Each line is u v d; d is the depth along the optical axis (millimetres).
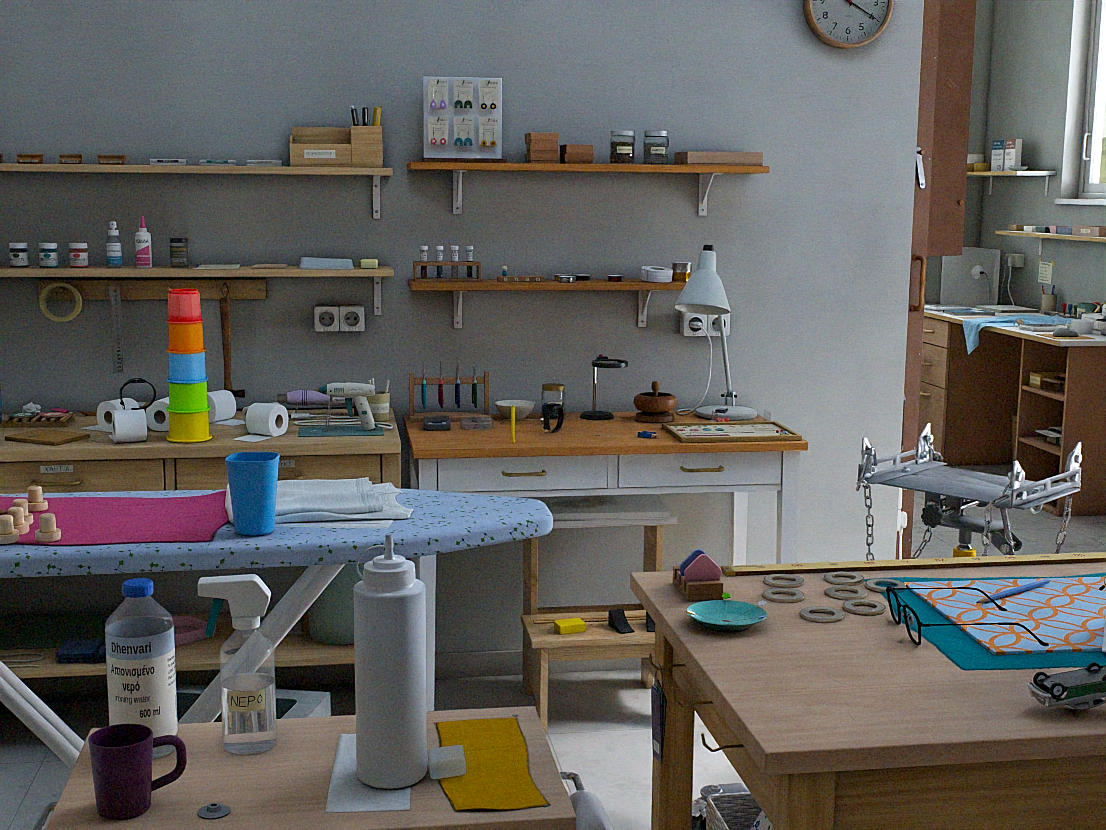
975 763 1283
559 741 3352
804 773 1243
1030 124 7080
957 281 7202
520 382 3678
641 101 3606
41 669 3195
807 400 3815
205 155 3455
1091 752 1264
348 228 3540
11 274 3271
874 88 3699
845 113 3698
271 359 3564
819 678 1397
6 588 3553
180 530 1765
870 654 1471
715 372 3759
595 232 3643
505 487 3227
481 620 3770
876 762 1231
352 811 1377
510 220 3602
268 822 1353
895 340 3827
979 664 1441
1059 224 6812
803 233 3734
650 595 1676
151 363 3517
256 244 3510
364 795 1414
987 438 6752
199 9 3396
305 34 3445
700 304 3361
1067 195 6800
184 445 3078
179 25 3394
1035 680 1322
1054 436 5790
